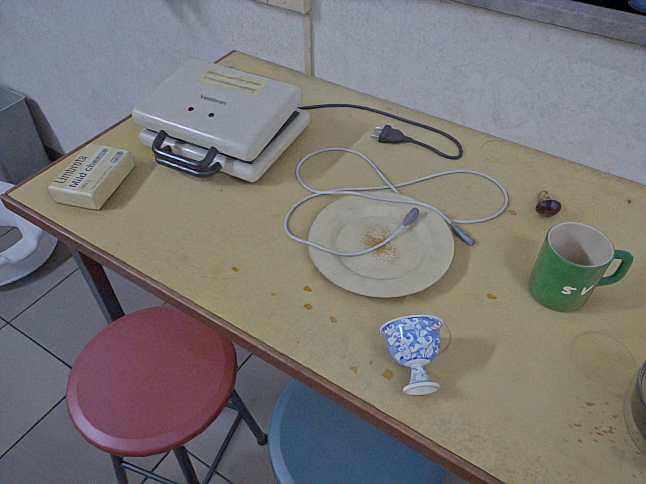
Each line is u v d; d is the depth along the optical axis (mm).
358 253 759
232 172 864
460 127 989
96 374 954
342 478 829
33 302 1649
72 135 1908
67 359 1510
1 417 1393
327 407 909
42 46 1644
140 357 977
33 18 1574
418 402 613
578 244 701
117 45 1431
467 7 857
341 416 898
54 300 1653
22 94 1871
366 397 617
